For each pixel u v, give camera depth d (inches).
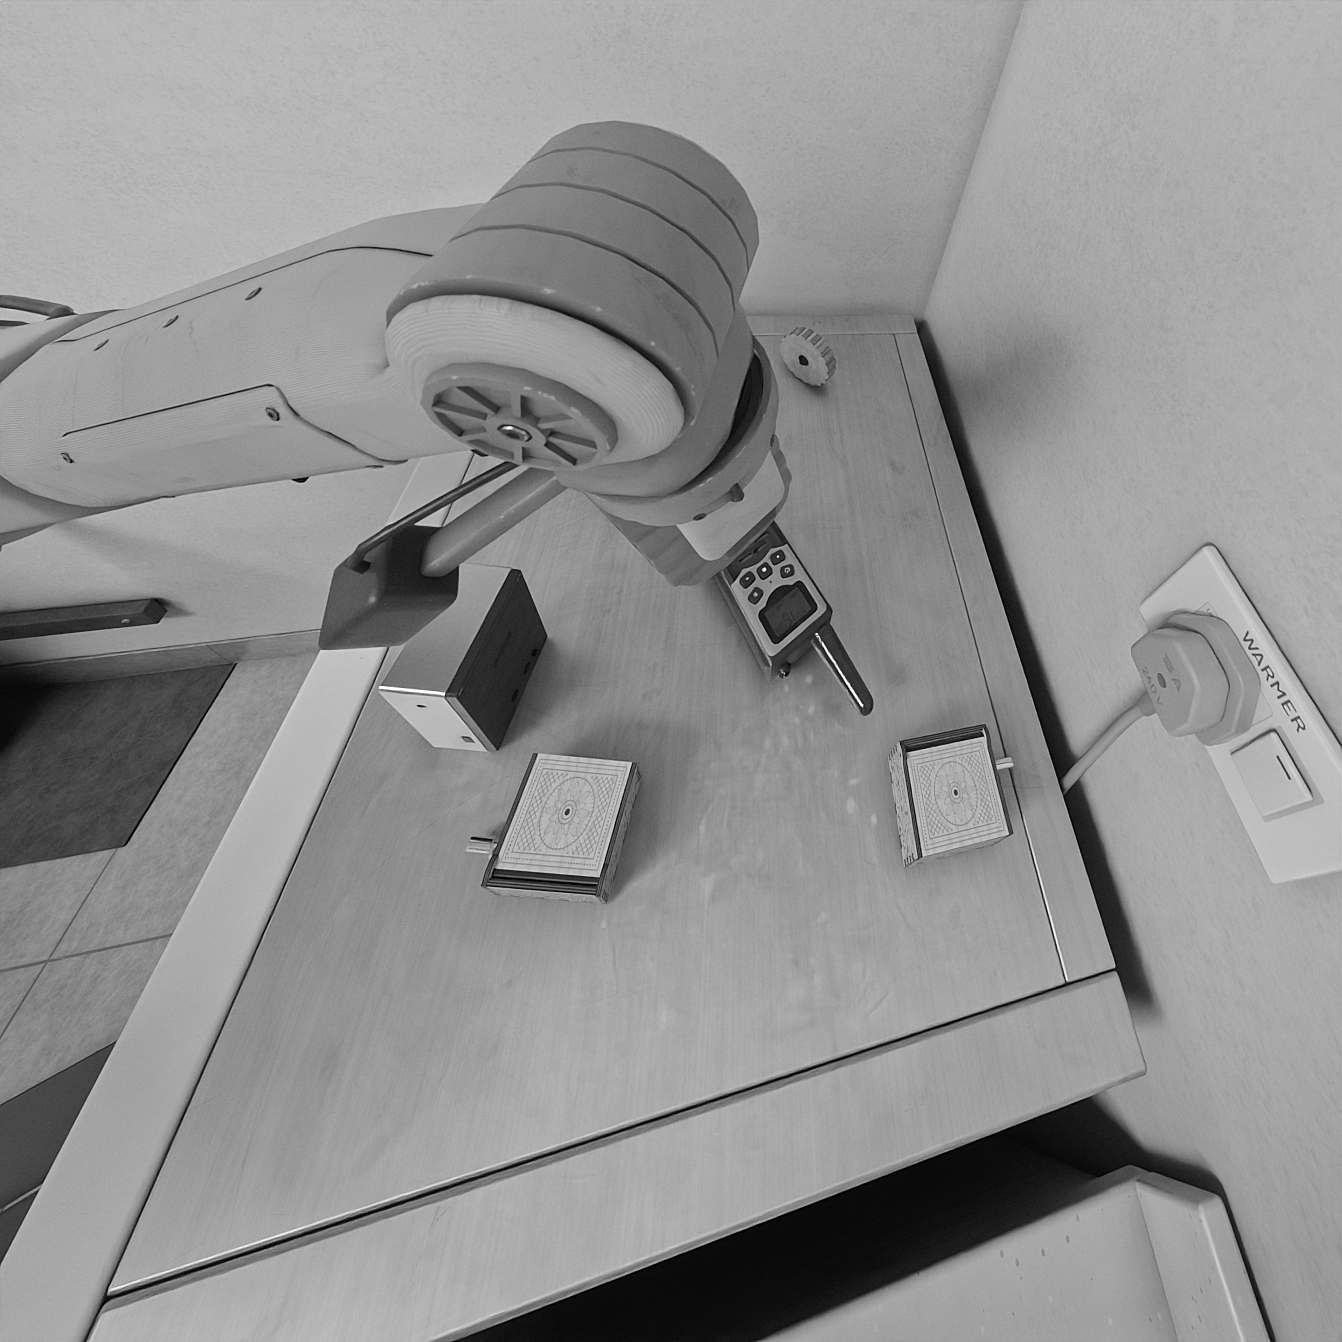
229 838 12.57
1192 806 12.87
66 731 37.87
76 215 20.98
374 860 12.66
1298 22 11.27
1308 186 10.92
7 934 31.58
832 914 13.12
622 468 5.82
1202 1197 11.54
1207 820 12.47
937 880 13.83
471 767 14.07
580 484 5.91
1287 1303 10.34
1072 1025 12.41
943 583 19.48
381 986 11.39
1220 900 12.06
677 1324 13.42
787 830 14.09
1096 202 17.33
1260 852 10.74
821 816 14.39
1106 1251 12.33
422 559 6.47
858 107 23.85
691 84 22.02
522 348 4.18
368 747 14.05
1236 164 12.52
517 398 4.29
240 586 36.78
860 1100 11.25
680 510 6.50
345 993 11.27
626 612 17.26
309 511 33.46
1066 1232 12.42
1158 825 13.81
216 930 11.60
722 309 5.52
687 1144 10.59
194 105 19.46
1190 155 13.81
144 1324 8.70
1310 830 9.87
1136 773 14.61
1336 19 10.55
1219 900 12.08
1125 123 16.19
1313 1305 9.91
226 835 12.61
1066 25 19.40
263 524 33.45
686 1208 10.10
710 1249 17.03
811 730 15.73
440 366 4.37
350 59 19.44
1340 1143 9.61
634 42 20.72
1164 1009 13.38
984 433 24.11
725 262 5.71
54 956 31.28
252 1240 9.31
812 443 23.05
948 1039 12.00
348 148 21.22
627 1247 9.75
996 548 22.58
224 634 39.90
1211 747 11.90
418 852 12.85
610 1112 10.72
